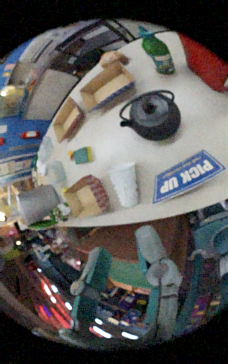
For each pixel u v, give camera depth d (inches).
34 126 66.57
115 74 8.27
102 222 17.75
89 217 19.62
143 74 6.97
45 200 22.96
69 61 28.63
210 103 4.52
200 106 5.41
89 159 14.47
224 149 5.37
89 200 16.17
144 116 6.89
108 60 6.35
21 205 17.94
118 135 11.61
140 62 6.13
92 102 11.37
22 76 25.29
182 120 7.17
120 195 10.89
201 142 6.78
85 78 11.07
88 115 13.13
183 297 49.24
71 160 18.02
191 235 42.39
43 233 91.02
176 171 8.04
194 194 8.48
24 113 51.68
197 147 7.19
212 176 4.36
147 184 11.35
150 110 6.27
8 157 53.61
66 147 17.99
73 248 67.74
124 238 19.73
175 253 14.71
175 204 9.97
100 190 13.84
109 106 10.93
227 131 4.50
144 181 11.46
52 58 19.23
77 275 200.07
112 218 16.02
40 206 21.51
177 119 6.22
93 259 2.39
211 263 33.51
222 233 9.64
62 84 47.31
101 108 11.63
